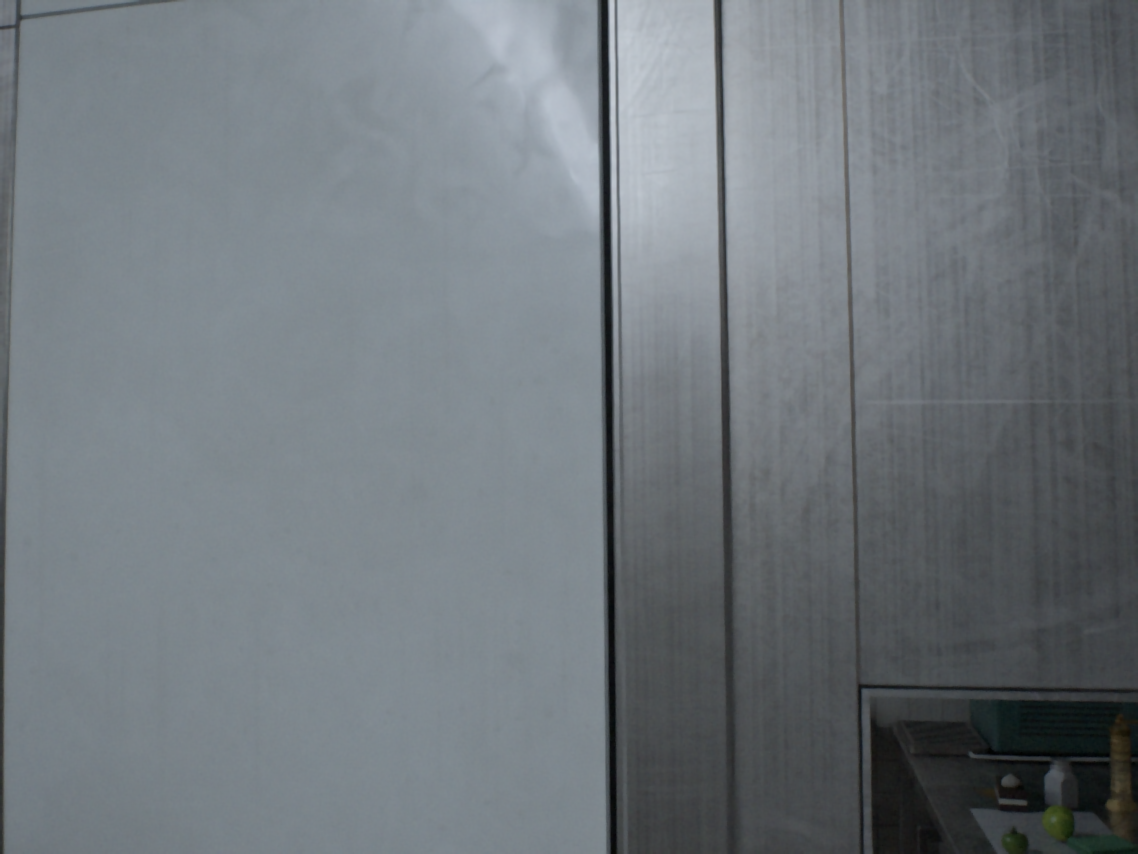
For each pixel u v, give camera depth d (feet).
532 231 1.468
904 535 1.357
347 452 1.502
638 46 1.427
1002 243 1.353
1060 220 1.341
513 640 1.442
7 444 1.610
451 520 1.468
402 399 1.491
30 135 1.632
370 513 1.491
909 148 1.382
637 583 1.388
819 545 1.377
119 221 1.593
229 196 1.560
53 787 1.564
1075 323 1.331
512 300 1.468
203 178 1.570
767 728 1.377
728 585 1.371
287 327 1.530
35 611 1.585
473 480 1.465
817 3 1.415
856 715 1.356
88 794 1.552
